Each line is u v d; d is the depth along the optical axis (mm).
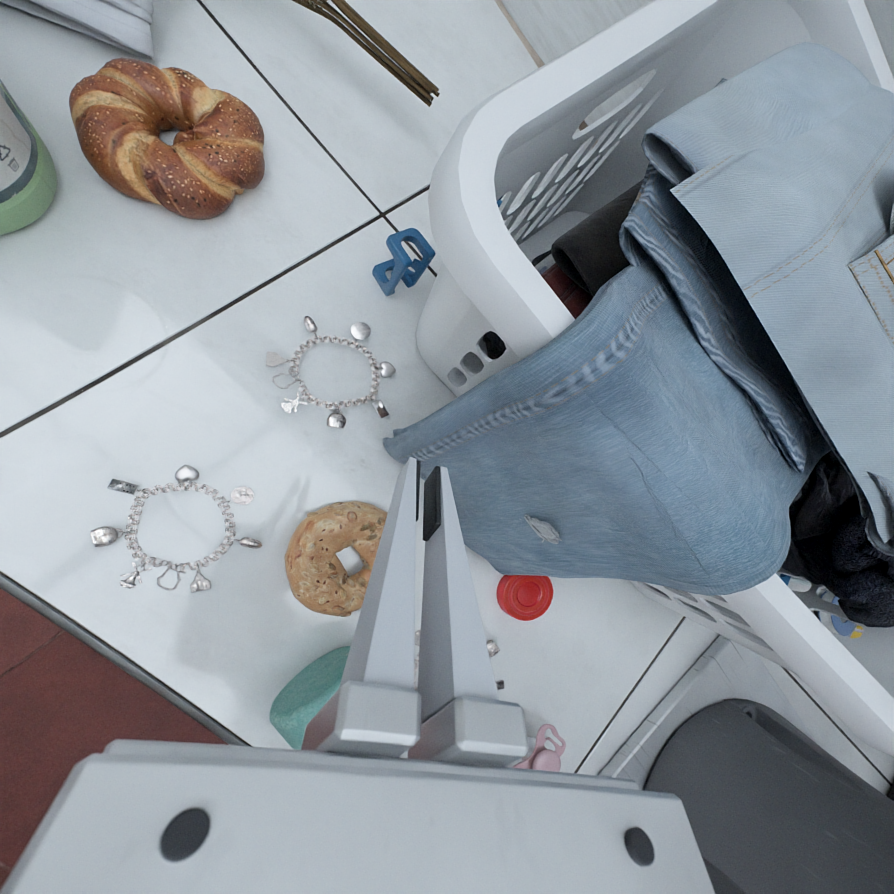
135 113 321
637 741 461
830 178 233
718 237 228
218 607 341
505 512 309
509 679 425
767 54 352
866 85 280
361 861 80
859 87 275
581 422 220
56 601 307
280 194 383
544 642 442
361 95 417
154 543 329
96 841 70
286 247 381
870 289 233
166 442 337
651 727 466
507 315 216
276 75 390
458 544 156
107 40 342
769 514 250
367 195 412
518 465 278
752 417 276
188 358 347
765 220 221
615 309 219
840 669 271
